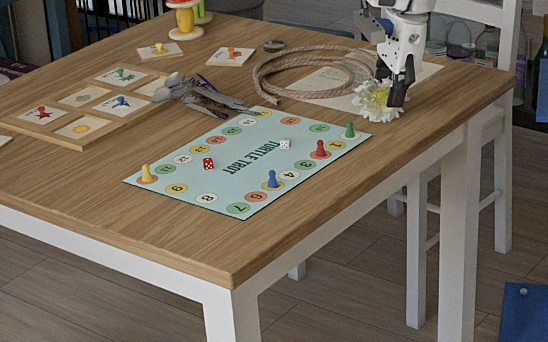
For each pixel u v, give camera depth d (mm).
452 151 2193
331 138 1883
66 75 2184
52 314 2774
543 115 2180
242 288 1636
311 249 1793
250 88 2093
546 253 3007
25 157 1852
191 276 1661
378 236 3096
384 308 2784
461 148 2177
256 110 1993
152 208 1682
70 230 1681
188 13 2329
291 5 4906
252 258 1552
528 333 2661
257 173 1772
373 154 1834
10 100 2080
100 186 1750
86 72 2194
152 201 1702
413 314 2688
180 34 2346
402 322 2730
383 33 1801
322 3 4923
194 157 1828
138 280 2911
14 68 3481
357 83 2105
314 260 2988
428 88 2080
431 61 2204
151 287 2880
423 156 2038
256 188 1727
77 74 2187
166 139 1900
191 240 1596
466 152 2175
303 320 2742
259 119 1957
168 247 1579
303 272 2907
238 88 2095
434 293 2841
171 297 2838
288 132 1907
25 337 2685
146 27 2426
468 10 2709
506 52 2669
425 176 2506
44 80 2165
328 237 1828
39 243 3089
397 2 1784
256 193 1712
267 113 1980
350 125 1874
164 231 1620
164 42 2335
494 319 2736
